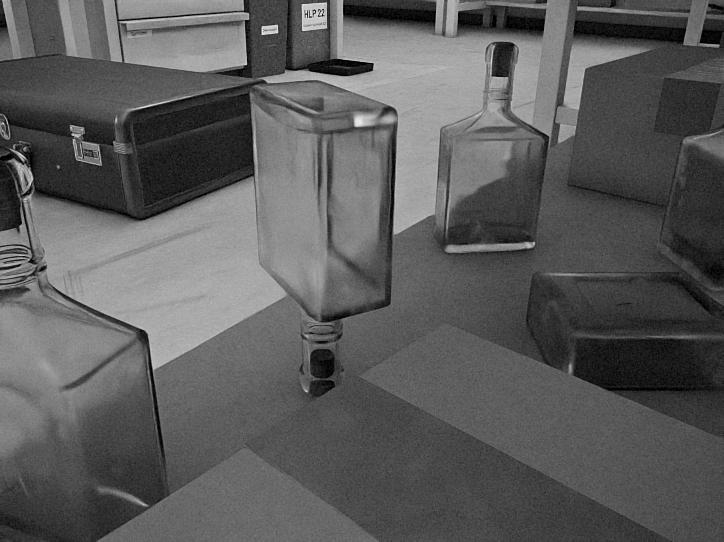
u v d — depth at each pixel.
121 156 1.128
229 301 0.919
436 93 2.315
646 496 0.175
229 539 0.160
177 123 1.207
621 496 0.175
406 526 0.164
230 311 0.894
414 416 0.203
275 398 0.359
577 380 0.222
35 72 1.427
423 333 0.423
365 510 0.169
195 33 2.183
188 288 0.952
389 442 0.192
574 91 2.394
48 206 1.243
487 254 0.537
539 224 0.599
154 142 1.169
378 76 2.612
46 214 1.205
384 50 3.312
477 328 0.430
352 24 4.477
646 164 0.644
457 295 0.471
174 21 2.074
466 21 4.613
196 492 0.174
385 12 4.952
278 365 0.388
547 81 1.161
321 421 0.200
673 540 0.162
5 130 1.259
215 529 0.163
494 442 0.193
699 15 2.029
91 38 2.047
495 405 0.209
